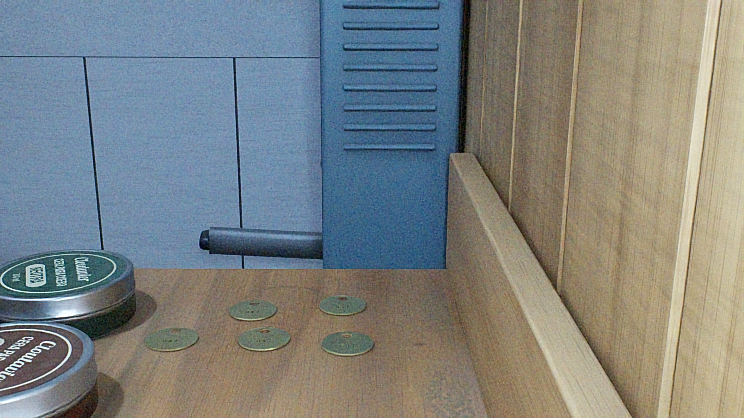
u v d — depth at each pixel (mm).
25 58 1335
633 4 246
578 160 308
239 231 1069
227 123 1368
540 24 375
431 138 650
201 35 1325
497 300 374
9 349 406
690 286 202
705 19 194
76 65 1339
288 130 1372
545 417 275
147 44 1329
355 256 679
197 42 1329
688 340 203
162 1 1310
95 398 408
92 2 1310
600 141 279
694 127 201
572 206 317
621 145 257
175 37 1326
